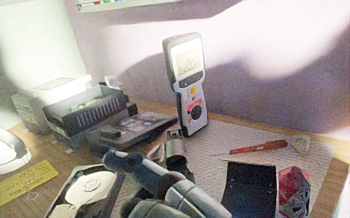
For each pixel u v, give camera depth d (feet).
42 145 2.314
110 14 2.776
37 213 1.545
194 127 2.019
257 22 1.809
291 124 1.971
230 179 1.408
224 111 2.332
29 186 1.791
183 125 1.957
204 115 2.076
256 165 1.218
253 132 1.967
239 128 2.049
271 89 1.954
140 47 2.692
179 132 1.670
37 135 2.514
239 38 1.945
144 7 2.423
